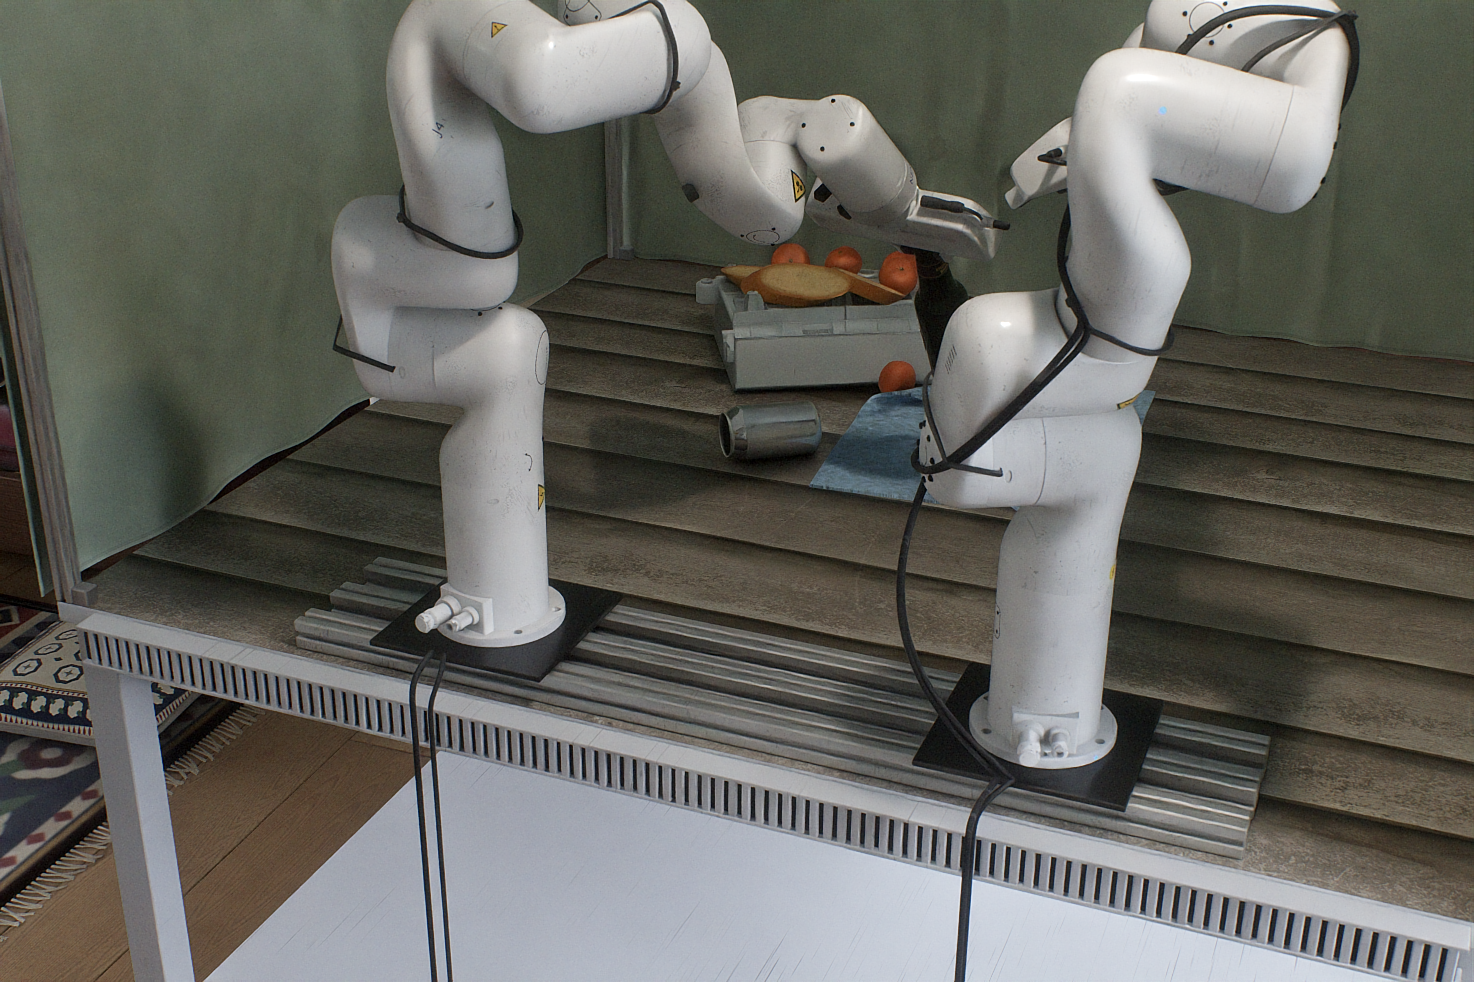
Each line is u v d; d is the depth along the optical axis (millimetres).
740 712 1592
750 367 2352
